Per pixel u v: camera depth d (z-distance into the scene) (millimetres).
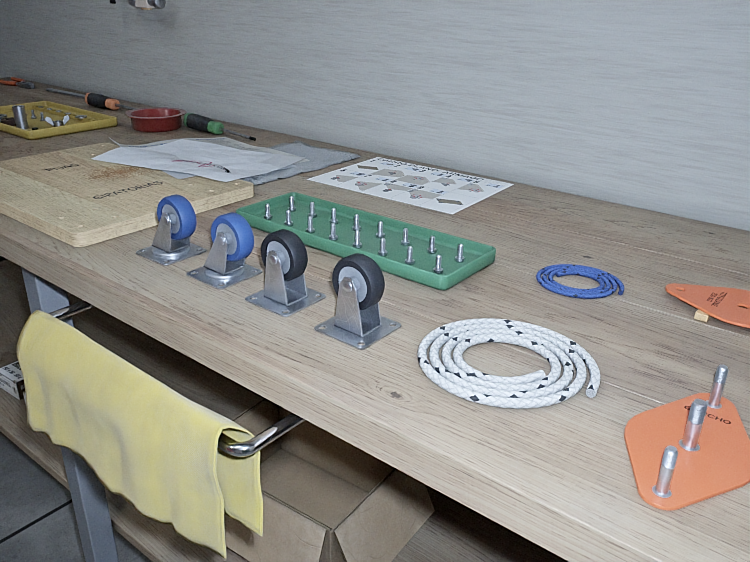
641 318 649
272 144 1287
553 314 654
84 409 652
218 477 630
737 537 395
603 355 584
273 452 1291
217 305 659
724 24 833
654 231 876
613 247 821
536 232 865
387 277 727
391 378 545
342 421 519
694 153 902
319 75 1275
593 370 547
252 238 689
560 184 1037
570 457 458
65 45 1808
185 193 932
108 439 644
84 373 643
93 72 1763
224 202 942
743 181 875
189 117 1375
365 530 986
